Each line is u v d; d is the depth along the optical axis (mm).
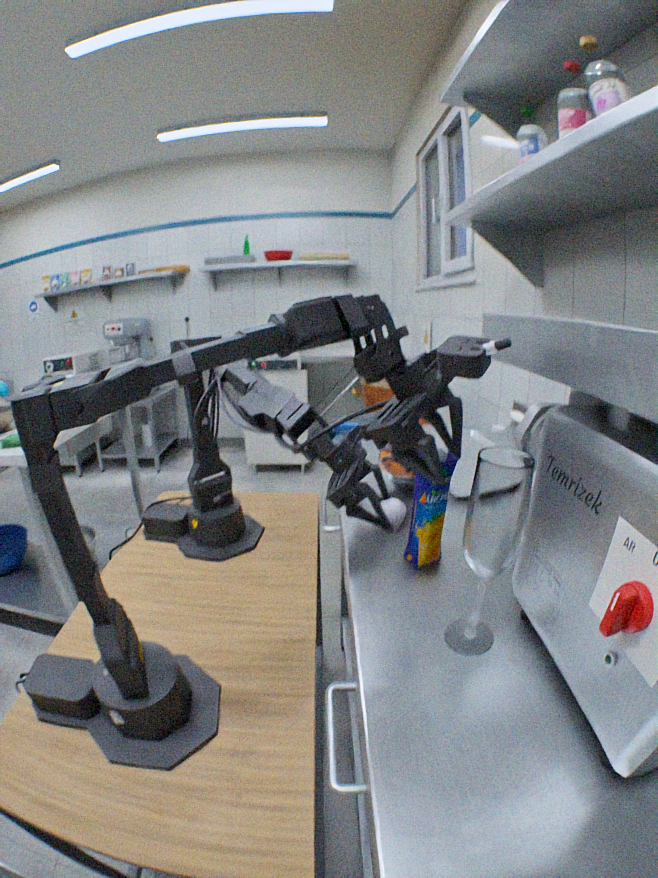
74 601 1171
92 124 1752
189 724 409
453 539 587
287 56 1427
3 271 2925
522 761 235
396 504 609
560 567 317
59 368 2843
